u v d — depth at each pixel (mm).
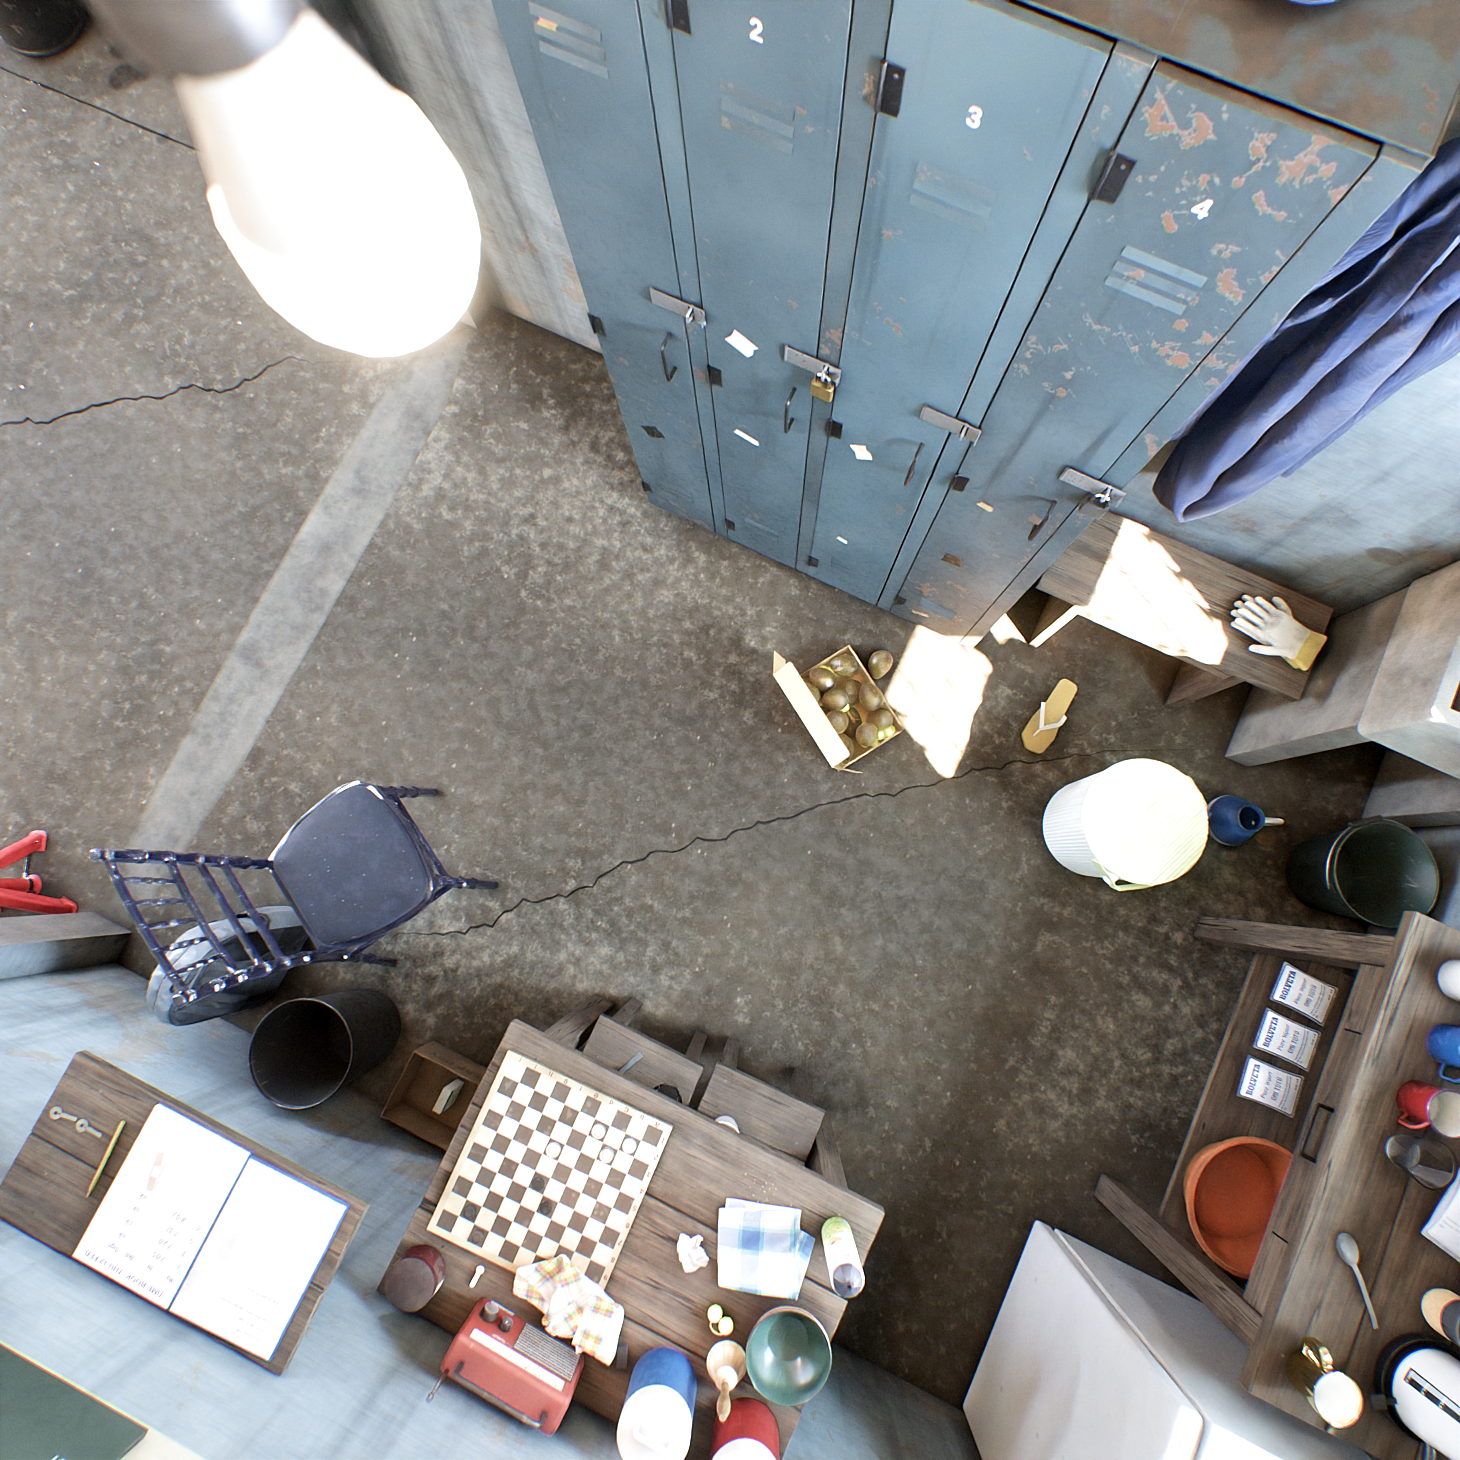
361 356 2735
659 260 1420
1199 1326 2005
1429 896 2184
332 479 2668
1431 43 797
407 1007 2414
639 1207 1634
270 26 149
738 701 2543
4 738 2549
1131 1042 2378
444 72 1853
